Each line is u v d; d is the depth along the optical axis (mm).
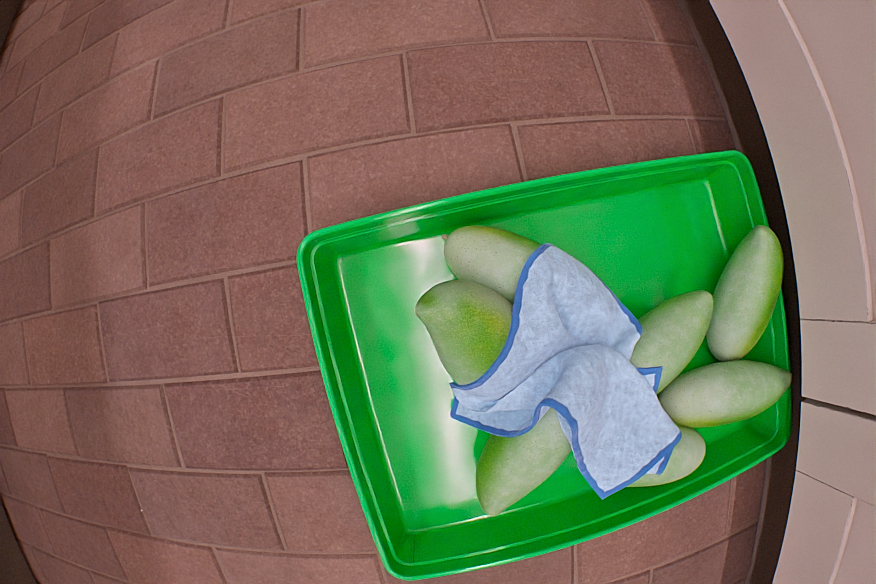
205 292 329
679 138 334
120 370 326
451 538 299
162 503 320
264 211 332
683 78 337
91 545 316
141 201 336
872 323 151
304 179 336
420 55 337
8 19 340
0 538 278
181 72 339
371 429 314
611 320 272
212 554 319
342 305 322
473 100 335
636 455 251
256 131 335
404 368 323
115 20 345
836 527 158
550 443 251
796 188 209
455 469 320
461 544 288
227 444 323
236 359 330
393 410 322
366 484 274
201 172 333
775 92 204
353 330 324
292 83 337
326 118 335
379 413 322
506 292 263
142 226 333
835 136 160
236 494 321
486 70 337
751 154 311
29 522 315
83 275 330
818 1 133
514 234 282
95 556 315
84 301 330
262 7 342
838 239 176
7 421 322
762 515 311
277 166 335
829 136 165
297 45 340
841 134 158
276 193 333
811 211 199
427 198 332
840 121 156
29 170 337
